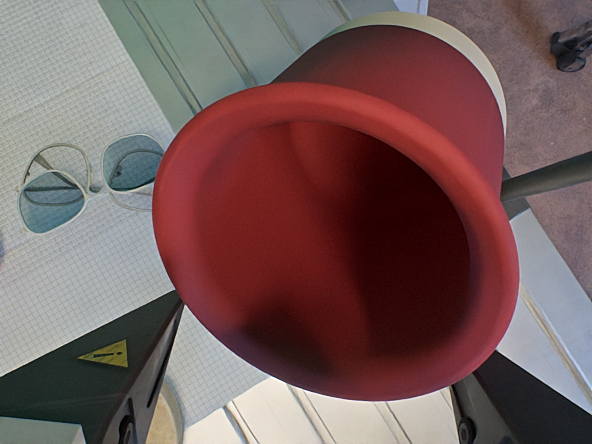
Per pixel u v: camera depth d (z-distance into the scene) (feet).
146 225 1.240
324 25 1.348
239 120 0.284
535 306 1.323
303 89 0.255
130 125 1.266
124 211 1.239
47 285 1.201
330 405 1.229
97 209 1.233
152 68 1.290
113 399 0.265
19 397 0.257
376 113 0.246
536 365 1.290
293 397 1.224
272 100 0.264
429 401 1.253
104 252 1.222
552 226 4.174
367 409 1.237
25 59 1.261
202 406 1.200
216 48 1.312
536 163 4.229
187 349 1.213
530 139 4.251
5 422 0.208
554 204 4.199
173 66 1.336
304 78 0.326
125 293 1.215
